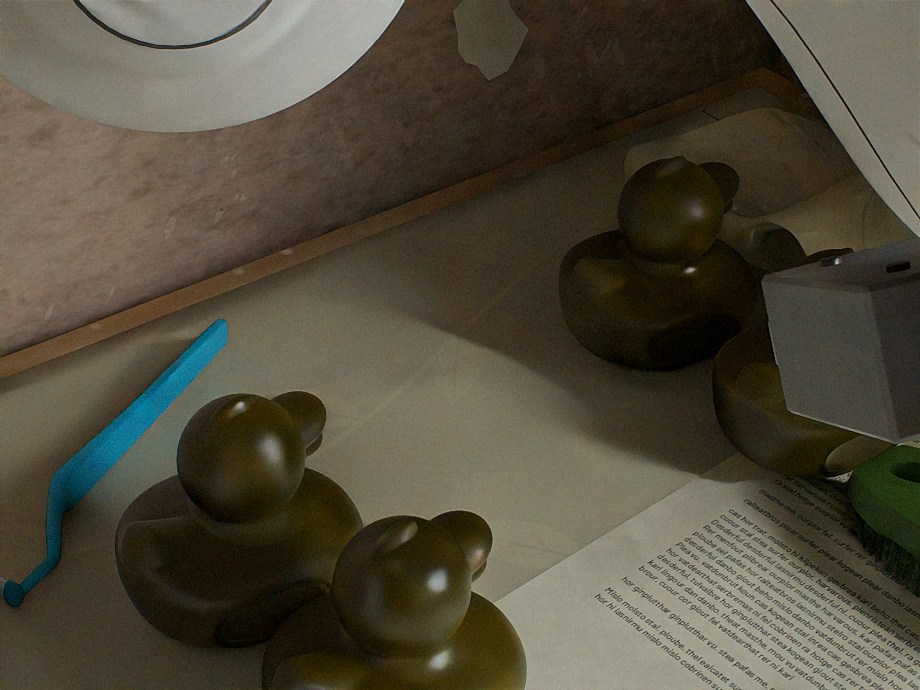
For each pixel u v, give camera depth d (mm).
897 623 626
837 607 632
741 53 982
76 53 239
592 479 689
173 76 243
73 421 717
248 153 804
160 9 233
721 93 944
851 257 480
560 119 919
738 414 669
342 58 251
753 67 995
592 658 612
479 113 881
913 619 627
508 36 866
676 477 690
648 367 731
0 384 737
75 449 703
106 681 603
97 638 620
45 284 771
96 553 654
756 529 665
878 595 637
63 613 629
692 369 746
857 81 278
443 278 801
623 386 737
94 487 684
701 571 647
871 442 683
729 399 671
